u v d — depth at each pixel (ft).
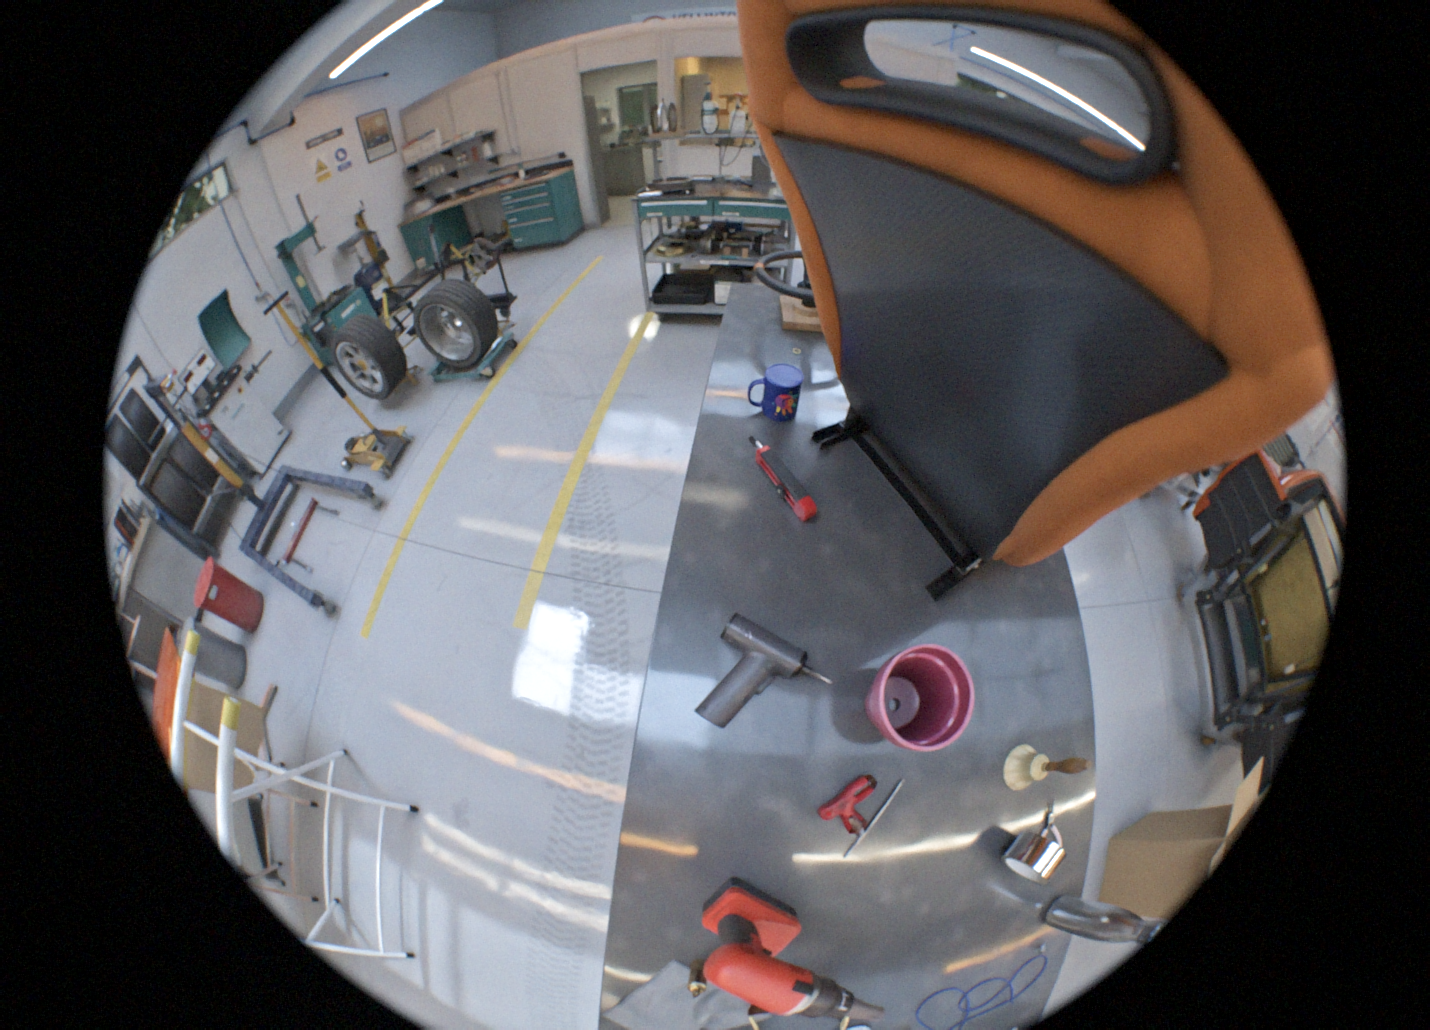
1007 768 1.277
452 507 5.165
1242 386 0.188
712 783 1.398
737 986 0.443
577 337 7.748
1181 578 4.057
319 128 3.614
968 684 1.266
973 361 0.948
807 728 1.546
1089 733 1.287
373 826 2.185
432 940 1.327
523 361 7.315
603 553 4.797
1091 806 0.996
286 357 6.717
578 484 5.429
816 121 0.751
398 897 1.608
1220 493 2.957
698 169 10.753
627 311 8.346
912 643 1.765
